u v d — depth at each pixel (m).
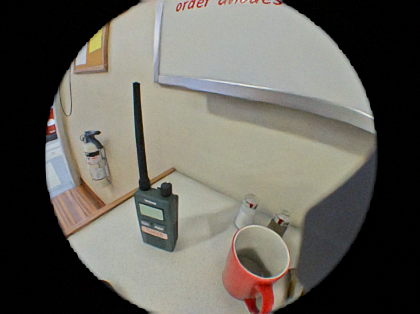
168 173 0.453
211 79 0.304
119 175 0.739
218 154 0.376
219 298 0.192
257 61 0.249
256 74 0.258
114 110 0.562
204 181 0.434
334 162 0.249
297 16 0.189
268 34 0.224
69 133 1.068
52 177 1.291
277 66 0.236
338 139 0.234
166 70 0.354
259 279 0.146
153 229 0.225
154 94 0.419
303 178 0.288
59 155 1.677
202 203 0.368
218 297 0.193
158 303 0.173
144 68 0.406
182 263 0.235
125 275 0.199
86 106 0.705
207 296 0.193
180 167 0.467
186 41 0.301
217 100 0.328
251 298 0.177
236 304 0.185
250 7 0.218
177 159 0.462
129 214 0.307
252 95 0.229
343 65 0.184
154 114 0.447
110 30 0.430
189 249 0.259
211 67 0.295
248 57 0.254
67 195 1.153
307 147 0.266
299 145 0.273
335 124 0.229
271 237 0.208
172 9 0.288
